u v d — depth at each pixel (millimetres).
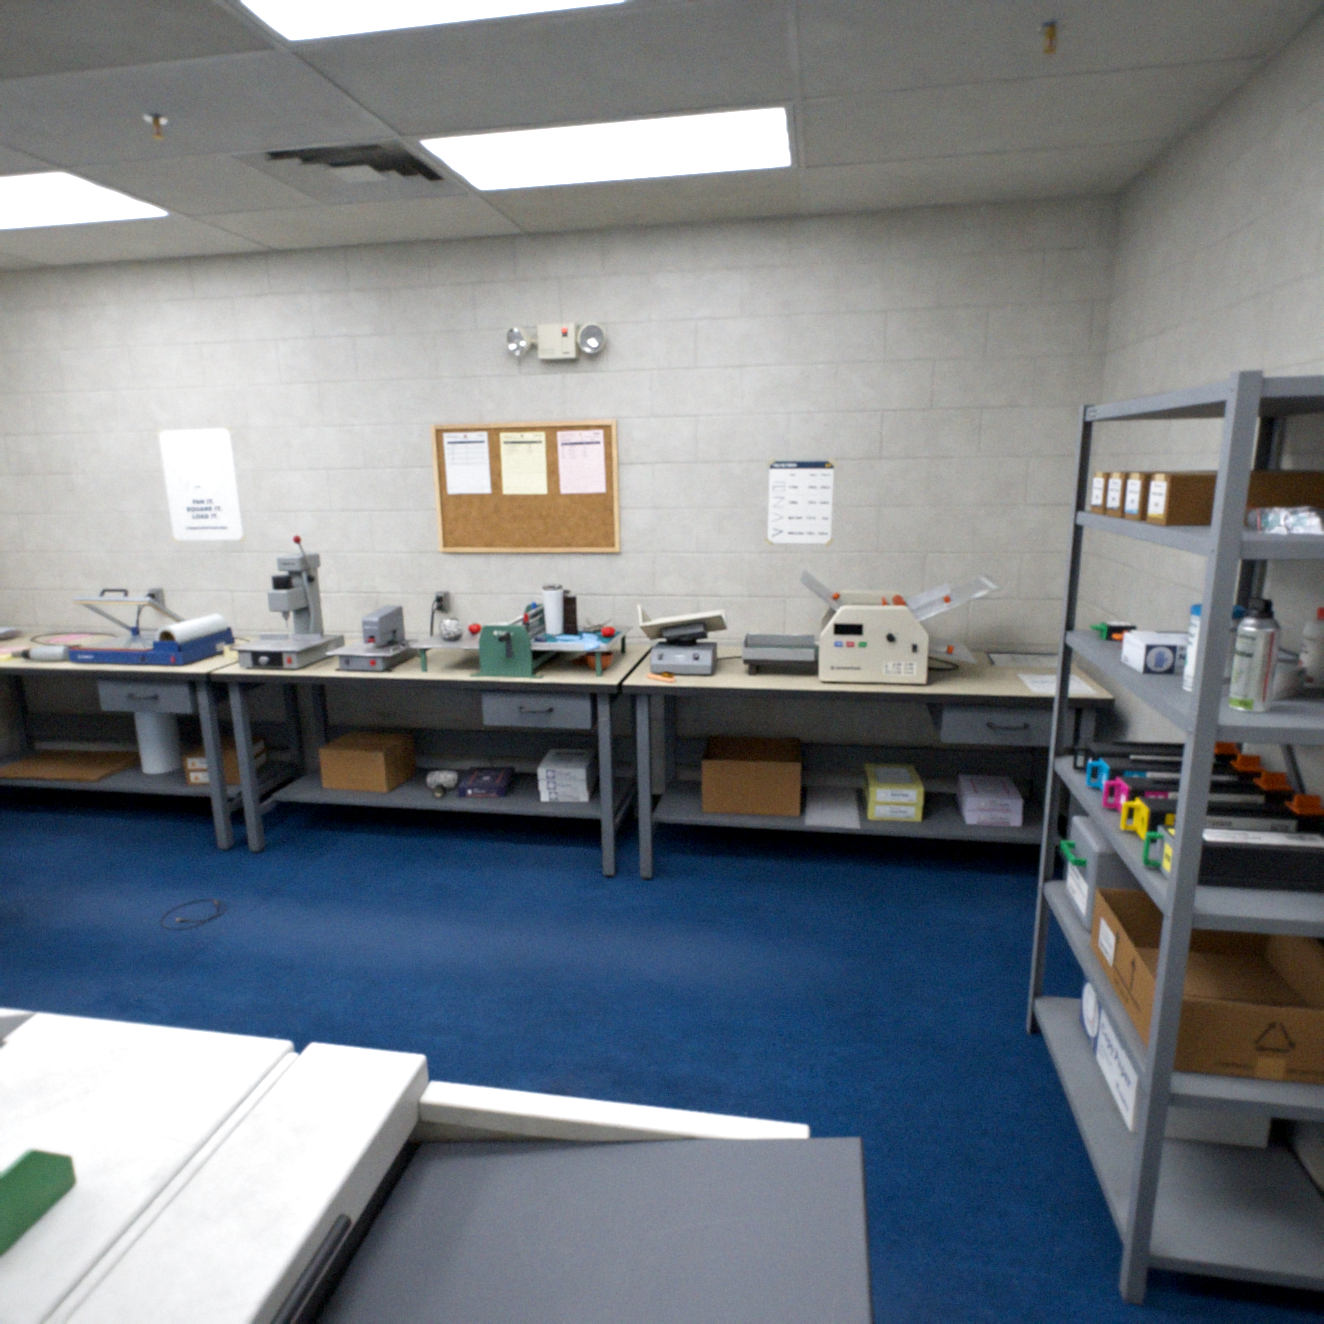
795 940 3208
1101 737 3532
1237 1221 1860
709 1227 828
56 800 4718
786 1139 920
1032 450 3721
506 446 4118
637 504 4078
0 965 3139
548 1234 853
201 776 4255
